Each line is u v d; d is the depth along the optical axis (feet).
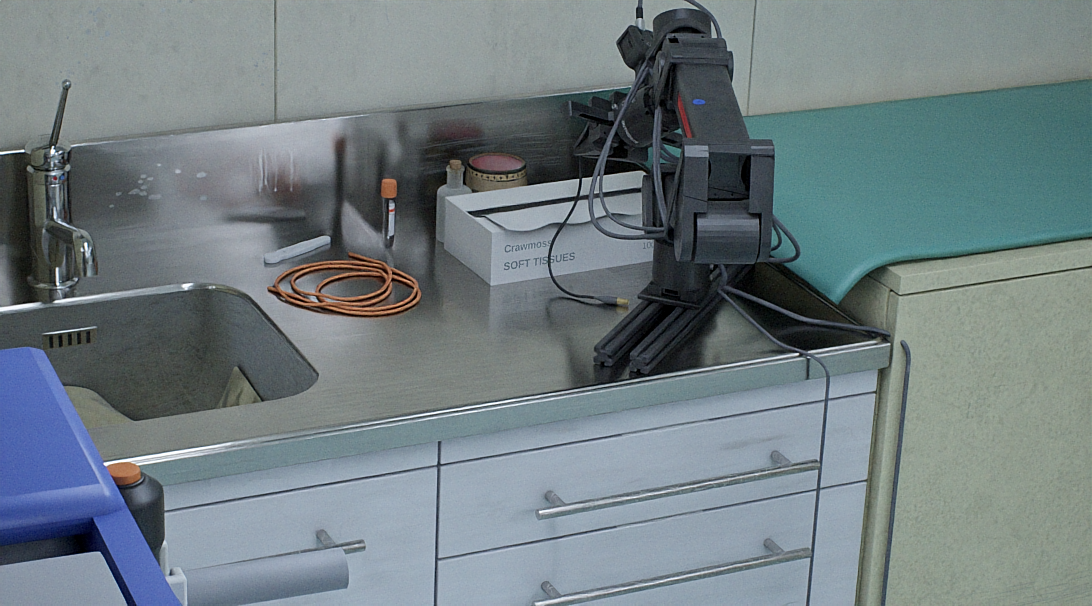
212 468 7.485
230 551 7.673
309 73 9.047
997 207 8.882
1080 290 8.703
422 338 8.319
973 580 9.006
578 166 9.619
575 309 8.602
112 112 8.781
